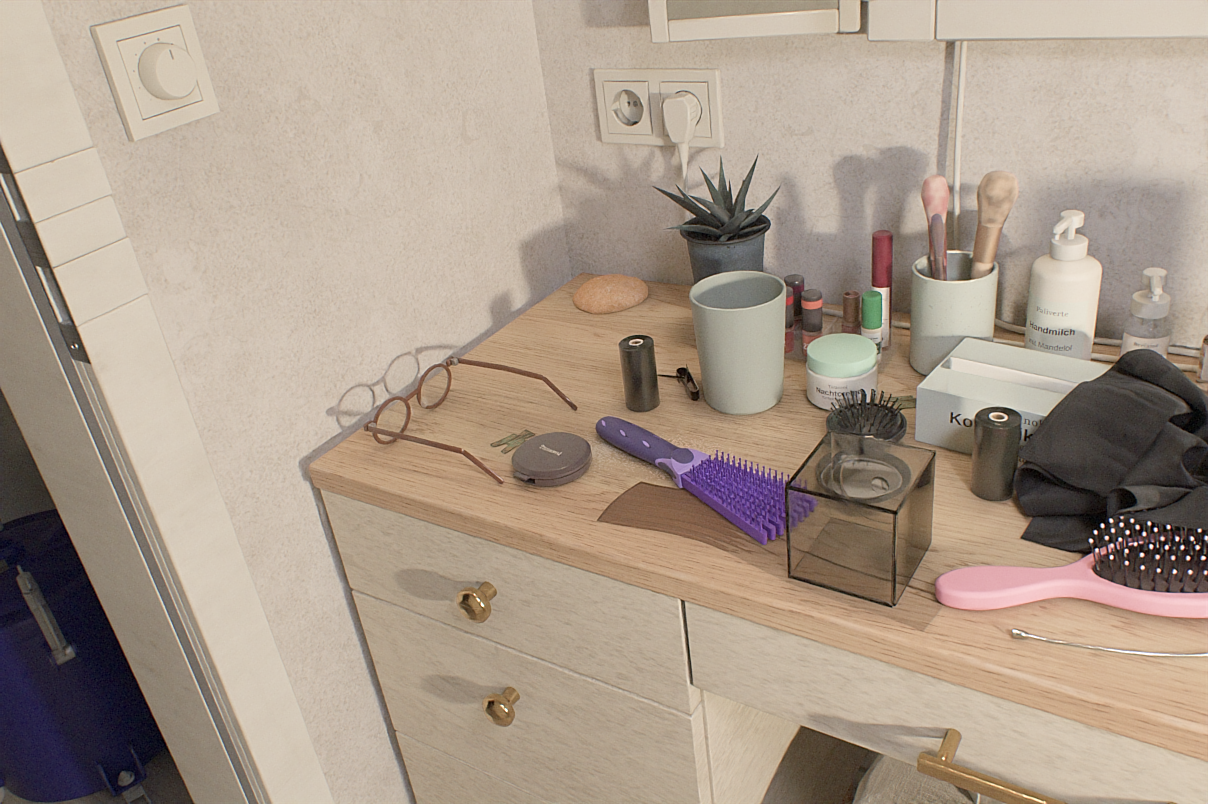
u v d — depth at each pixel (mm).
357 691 1079
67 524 895
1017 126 912
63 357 754
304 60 879
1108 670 608
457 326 1112
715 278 925
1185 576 639
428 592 936
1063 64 869
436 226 1055
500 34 1086
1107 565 661
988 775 673
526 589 851
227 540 880
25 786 1540
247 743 943
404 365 1052
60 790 1539
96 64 727
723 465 826
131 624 927
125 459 795
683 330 1079
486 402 996
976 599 656
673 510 801
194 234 818
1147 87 843
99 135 738
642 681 826
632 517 800
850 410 854
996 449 740
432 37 1003
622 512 808
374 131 960
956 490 779
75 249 722
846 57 964
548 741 947
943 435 826
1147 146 864
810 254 1085
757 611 708
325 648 1027
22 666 1427
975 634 647
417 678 1024
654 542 770
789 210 1073
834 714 724
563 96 1157
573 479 854
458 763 1063
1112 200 899
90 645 1476
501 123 1114
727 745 886
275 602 960
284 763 985
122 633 951
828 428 848
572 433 924
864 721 711
